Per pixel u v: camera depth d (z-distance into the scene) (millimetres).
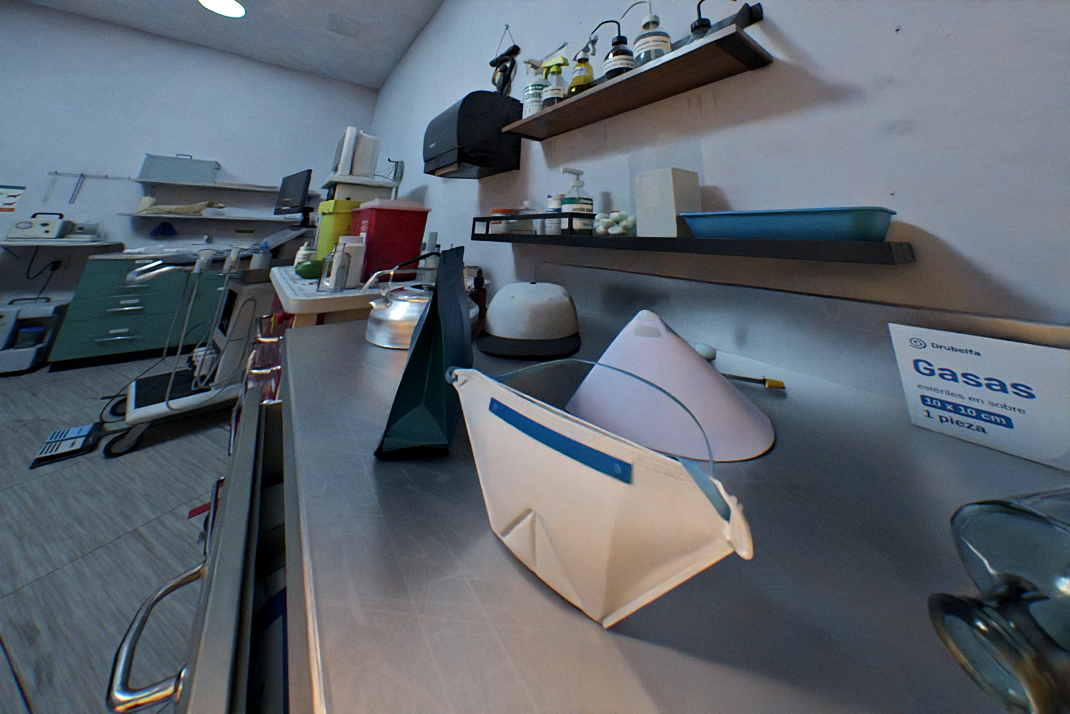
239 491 316
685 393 290
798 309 447
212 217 2629
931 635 146
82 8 2520
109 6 2490
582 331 598
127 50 2714
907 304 387
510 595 158
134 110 2670
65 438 1332
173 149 2759
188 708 173
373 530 191
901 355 328
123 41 2711
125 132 2617
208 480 1170
